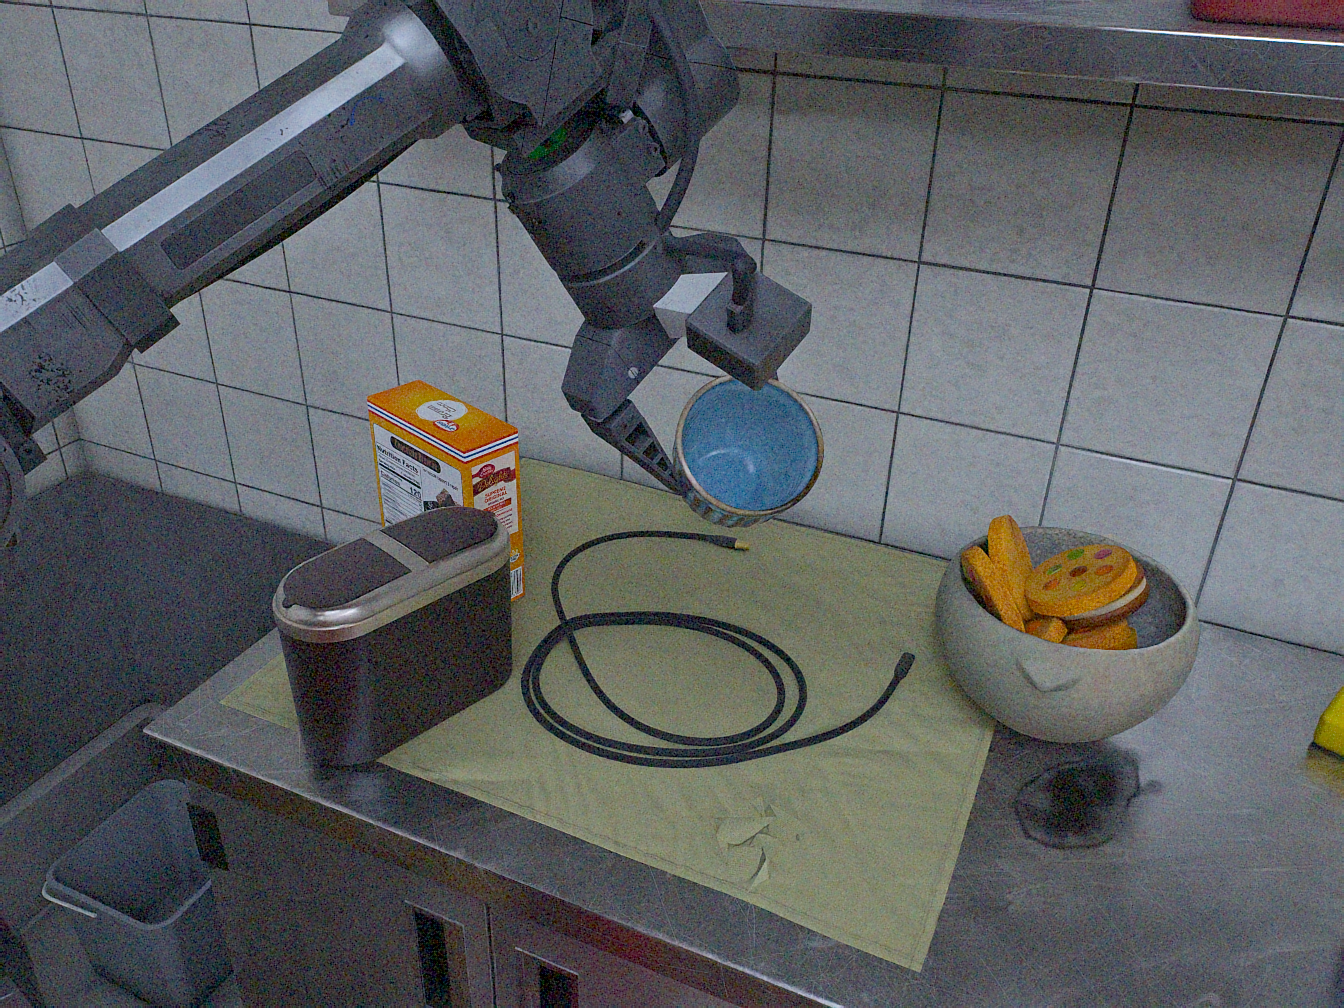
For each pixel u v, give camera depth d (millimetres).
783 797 852
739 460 683
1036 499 1091
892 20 726
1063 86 920
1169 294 957
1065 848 812
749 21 765
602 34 484
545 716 927
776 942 737
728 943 735
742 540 1179
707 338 495
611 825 823
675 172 1099
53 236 387
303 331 1407
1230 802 858
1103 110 916
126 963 1608
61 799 1775
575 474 1300
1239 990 712
